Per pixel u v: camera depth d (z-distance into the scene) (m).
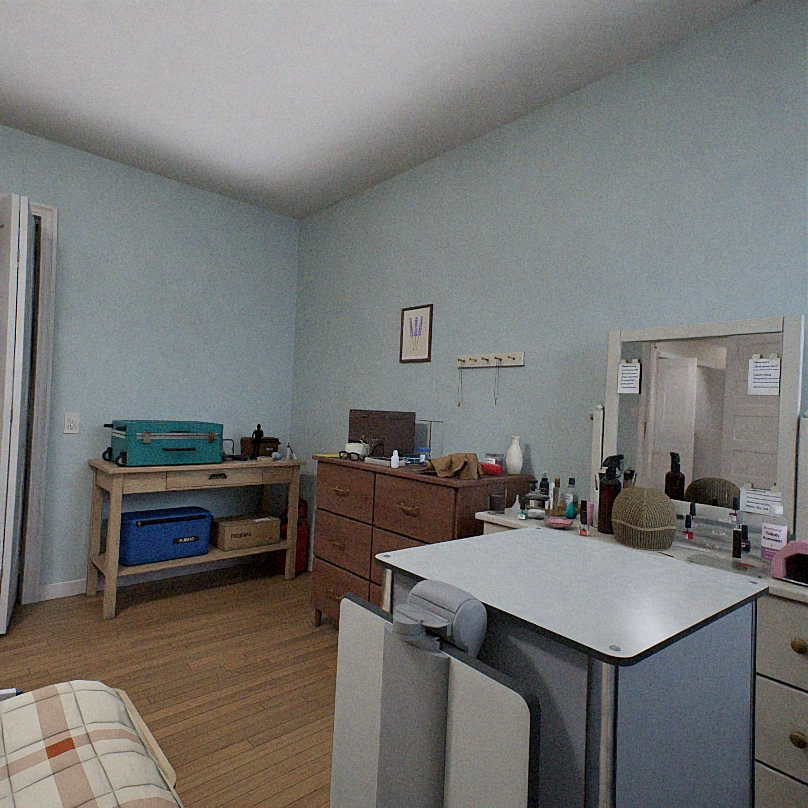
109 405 3.084
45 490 2.900
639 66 2.004
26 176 2.816
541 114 2.318
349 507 2.453
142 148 2.897
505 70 2.086
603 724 0.569
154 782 0.763
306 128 2.584
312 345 3.664
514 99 2.271
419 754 0.620
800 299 1.605
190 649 2.401
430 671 0.614
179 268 3.316
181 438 2.896
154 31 1.982
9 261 2.450
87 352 3.007
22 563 2.898
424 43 1.956
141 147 2.886
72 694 0.921
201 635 2.543
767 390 1.575
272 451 3.550
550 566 0.863
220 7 1.842
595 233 2.103
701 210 1.818
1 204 2.534
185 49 2.068
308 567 3.576
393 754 0.654
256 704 1.993
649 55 1.978
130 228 3.133
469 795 0.581
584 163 2.152
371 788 0.710
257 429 3.353
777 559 1.273
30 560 2.861
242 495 3.627
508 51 1.980
